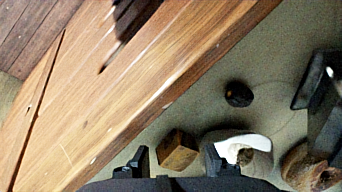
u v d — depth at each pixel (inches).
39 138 14.27
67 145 8.90
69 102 13.49
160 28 9.44
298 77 8.90
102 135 7.22
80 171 7.34
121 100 7.48
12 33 37.19
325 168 10.81
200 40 5.94
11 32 37.07
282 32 7.56
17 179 13.31
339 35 8.14
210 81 8.09
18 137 18.97
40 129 15.18
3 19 35.76
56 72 21.20
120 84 8.17
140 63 7.85
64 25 38.18
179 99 8.26
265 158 8.35
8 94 37.61
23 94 30.57
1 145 22.91
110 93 8.41
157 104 6.38
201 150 8.96
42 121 15.86
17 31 37.17
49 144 12.29
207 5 6.56
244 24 5.54
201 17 6.47
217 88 8.34
